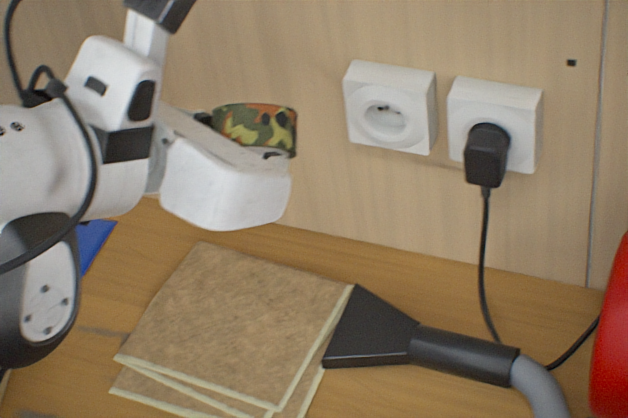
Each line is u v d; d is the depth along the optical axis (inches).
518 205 49.87
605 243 49.64
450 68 45.99
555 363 49.19
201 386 50.31
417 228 53.06
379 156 50.72
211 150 38.60
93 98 36.19
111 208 36.59
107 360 52.08
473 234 52.06
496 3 43.12
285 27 47.47
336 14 46.09
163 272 54.99
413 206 52.15
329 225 55.02
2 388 51.24
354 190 52.76
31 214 33.90
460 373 48.84
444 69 46.13
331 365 49.87
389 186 51.79
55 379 51.73
